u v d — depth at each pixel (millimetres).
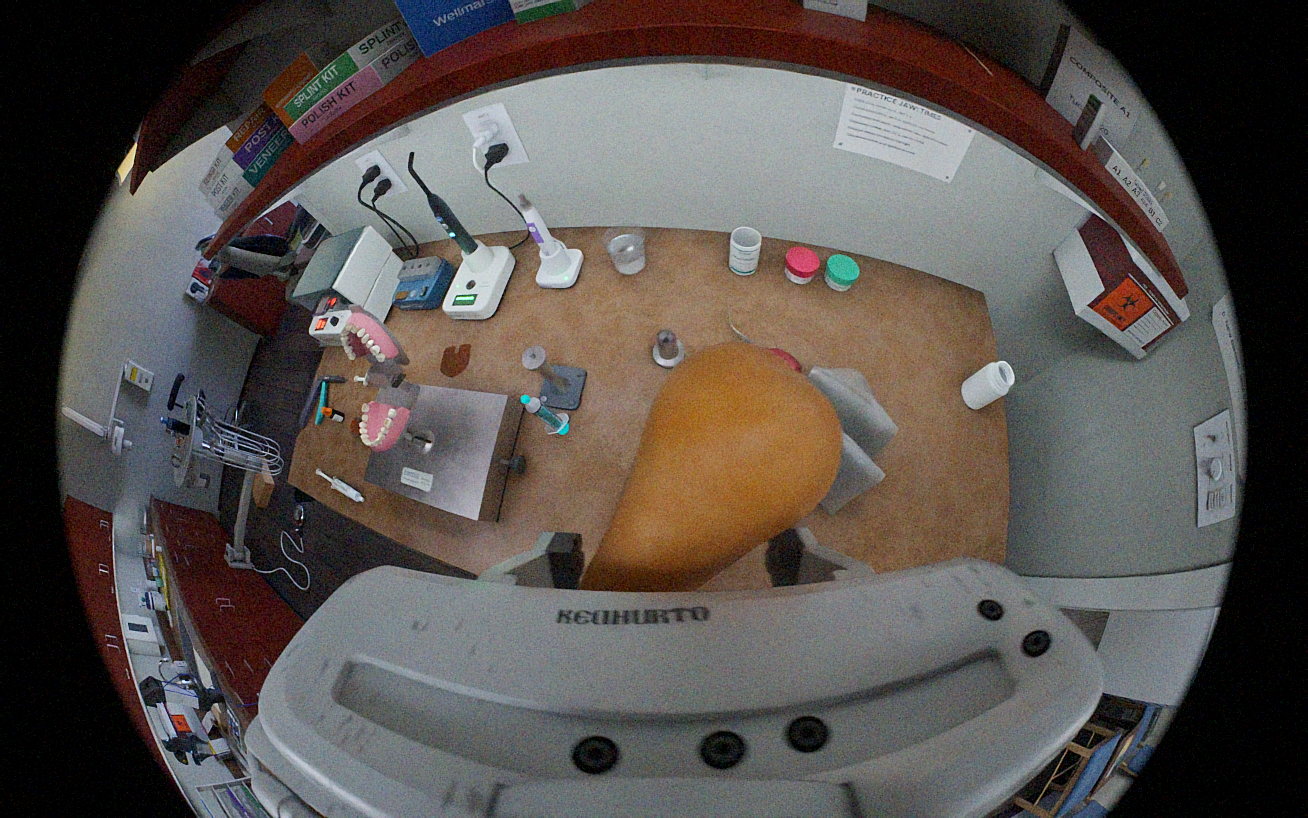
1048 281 342
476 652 65
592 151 417
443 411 459
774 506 100
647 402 477
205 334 1428
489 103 330
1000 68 91
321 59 139
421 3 101
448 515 473
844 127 297
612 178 465
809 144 340
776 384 99
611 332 511
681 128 362
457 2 115
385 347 321
